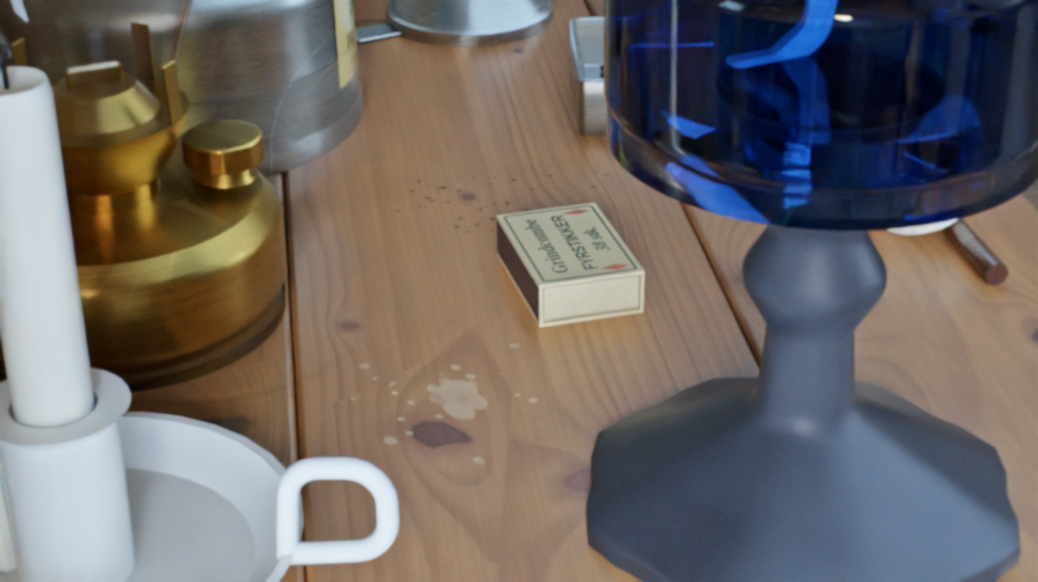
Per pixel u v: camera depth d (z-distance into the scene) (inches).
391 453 22.99
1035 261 27.18
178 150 26.52
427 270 27.14
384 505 19.81
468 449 23.04
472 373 24.62
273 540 20.89
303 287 26.74
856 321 20.27
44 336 19.07
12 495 19.89
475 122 31.78
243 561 20.91
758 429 21.02
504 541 21.38
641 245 27.76
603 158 30.45
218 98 29.09
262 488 21.68
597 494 21.64
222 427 23.54
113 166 24.02
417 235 28.12
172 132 24.31
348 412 23.82
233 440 22.26
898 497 20.66
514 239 26.57
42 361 19.19
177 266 23.78
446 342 25.33
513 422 23.57
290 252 27.73
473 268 27.18
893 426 21.44
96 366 23.94
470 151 30.75
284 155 30.03
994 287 26.51
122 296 23.52
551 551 21.21
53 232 18.67
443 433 23.37
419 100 32.64
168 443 22.57
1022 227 28.13
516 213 27.29
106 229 24.34
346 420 23.65
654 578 20.52
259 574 20.44
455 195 29.31
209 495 22.04
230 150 25.08
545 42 35.00
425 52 34.62
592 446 23.07
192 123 29.09
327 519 21.79
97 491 19.89
